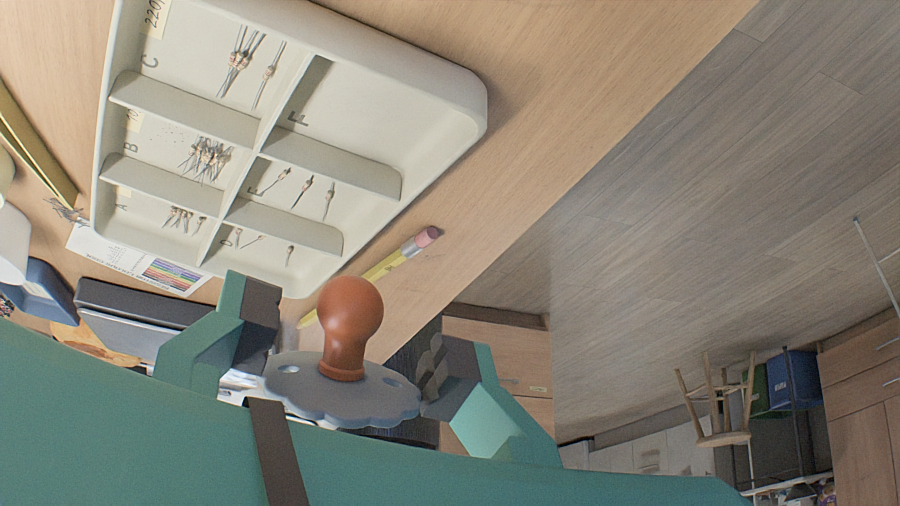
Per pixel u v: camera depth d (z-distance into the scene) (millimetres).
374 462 106
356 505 96
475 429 153
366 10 186
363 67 179
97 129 197
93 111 218
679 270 2197
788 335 2947
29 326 476
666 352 3009
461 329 2256
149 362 526
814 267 2257
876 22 1221
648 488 133
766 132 1541
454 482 111
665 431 4056
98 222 264
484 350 165
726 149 1598
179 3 172
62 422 75
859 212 1915
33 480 64
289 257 312
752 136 1554
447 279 343
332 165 230
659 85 217
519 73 211
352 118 221
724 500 139
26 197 273
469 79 202
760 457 3319
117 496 71
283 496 85
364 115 220
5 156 236
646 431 4332
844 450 2687
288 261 316
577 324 2606
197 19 178
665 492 134
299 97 211
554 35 197
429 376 163
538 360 2327
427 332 1246
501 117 230
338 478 99
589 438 5019
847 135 1559
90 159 245
